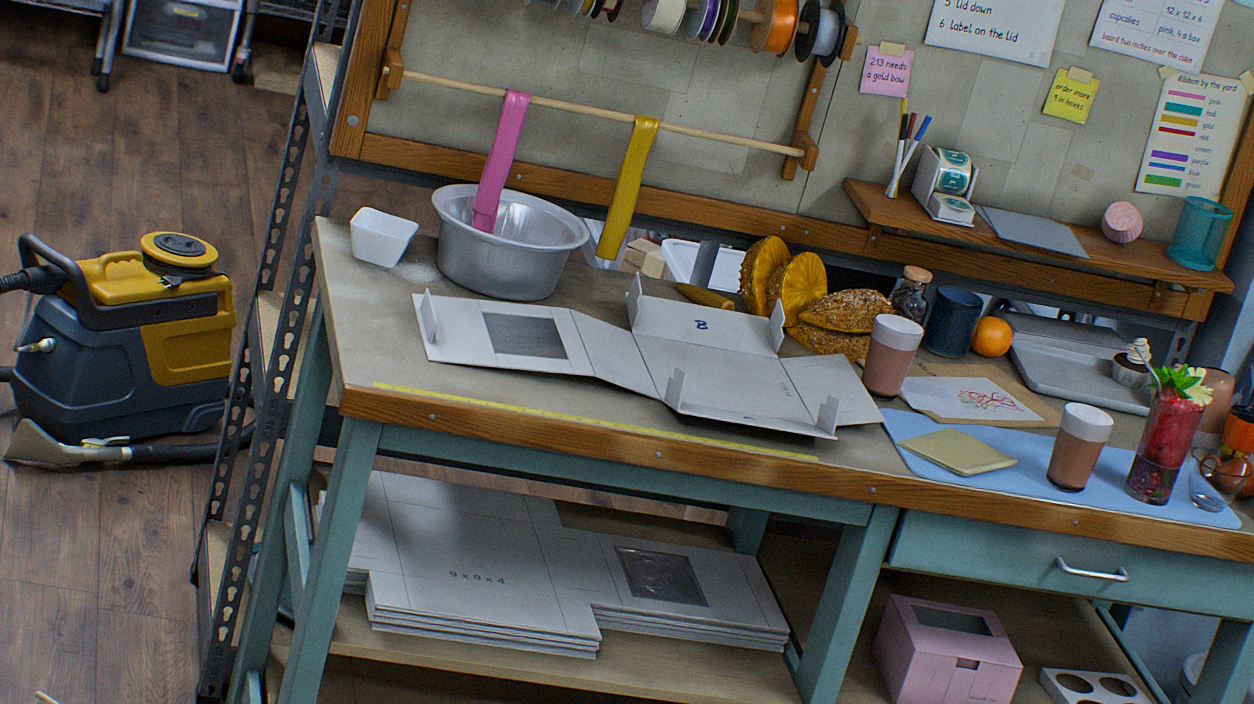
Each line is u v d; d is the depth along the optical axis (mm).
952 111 3964
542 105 3756
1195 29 3976
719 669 3690
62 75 7074
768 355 3772
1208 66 4008
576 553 3829
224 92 7308
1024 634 4070
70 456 4810
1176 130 4039
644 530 4069
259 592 3972
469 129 3841
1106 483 3641
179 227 6207
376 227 3767
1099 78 3984
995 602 4158
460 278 3708
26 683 4096
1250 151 4065
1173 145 4050
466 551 3739
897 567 3575
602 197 3906
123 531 4675
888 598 4066
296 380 4071
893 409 3697
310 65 4177
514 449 3399
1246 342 4145
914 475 3493
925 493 3476
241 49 7399
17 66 7047
